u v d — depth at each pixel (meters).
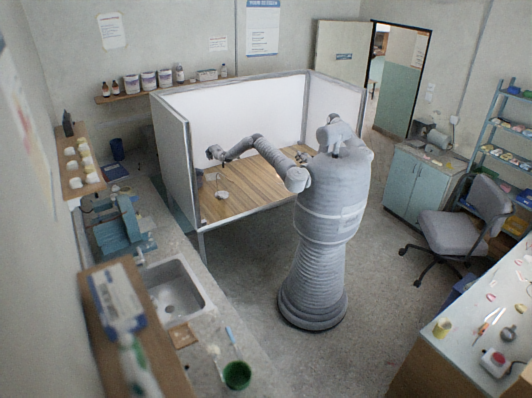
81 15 2.355
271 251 3.346
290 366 2.338
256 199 2.642
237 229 3.613
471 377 1.457
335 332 2.585
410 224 3.696
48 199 0.989
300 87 3.146
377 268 3.177
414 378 1.822
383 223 3.763
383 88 5.603
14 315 0.389
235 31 3.143
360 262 3.242
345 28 3.574
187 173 2.083
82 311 0.925
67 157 1.735
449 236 2.731
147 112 3.103
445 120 3.377
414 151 3.342
